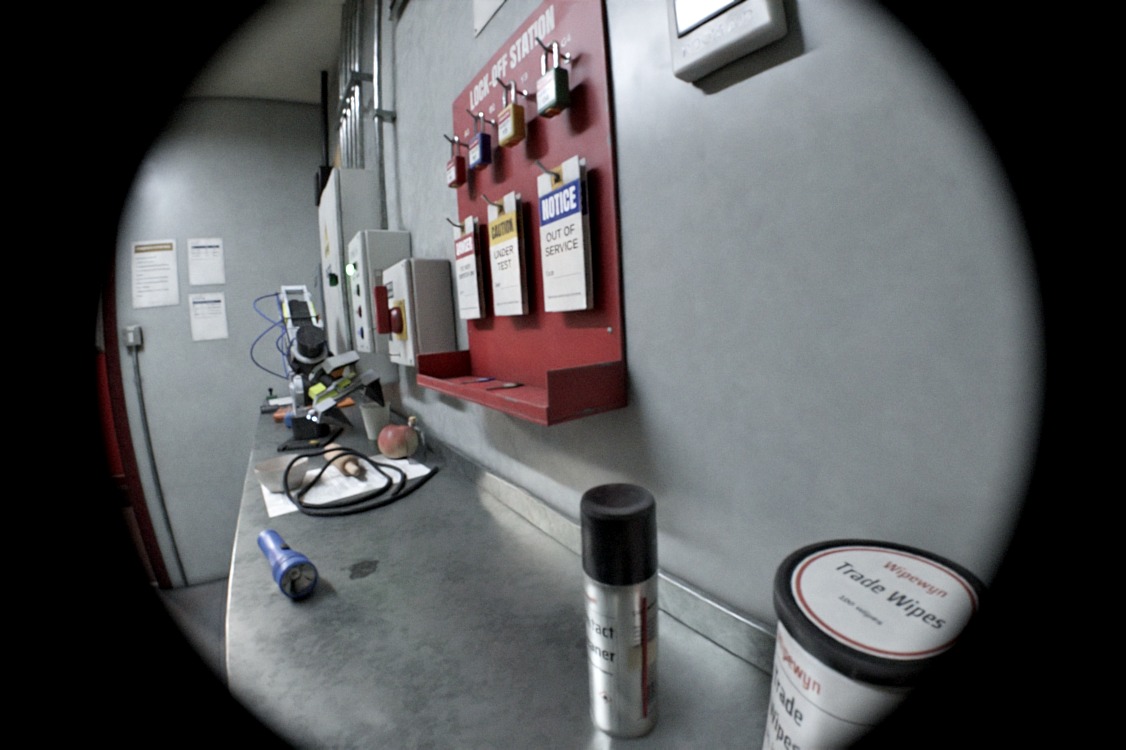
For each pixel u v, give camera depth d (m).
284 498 0.708
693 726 0.265
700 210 0.328
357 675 0.321
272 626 0.375
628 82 0.370
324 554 0.522
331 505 0.665
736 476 0.329
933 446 0.216
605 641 0.255
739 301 0.311
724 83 0.294
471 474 0.766
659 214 0.362
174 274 1.649
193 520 1.729
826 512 0.272
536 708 0.291
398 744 0.255
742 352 0.314
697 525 0.367
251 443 1.890
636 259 0.390
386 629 0.382
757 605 0.322
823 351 0.265
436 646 0.360
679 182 0.341
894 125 0.211
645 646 0.251
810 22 0.235
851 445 0.256
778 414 0.295
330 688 0.303
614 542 0.244
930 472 0.218
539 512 0.573
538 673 0.327
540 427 0.568
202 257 1.718
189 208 1.664
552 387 0.364
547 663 0.337
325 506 0.663
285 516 0.635
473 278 0.627
